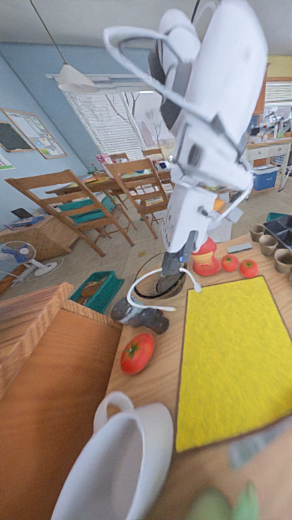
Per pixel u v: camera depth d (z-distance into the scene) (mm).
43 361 195
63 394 205
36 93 2066
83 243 1716
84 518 128
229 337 268
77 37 1823
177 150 152
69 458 191
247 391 211
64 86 1242
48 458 173
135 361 224
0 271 1154
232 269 372
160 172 1522
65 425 197
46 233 1385
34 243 1377
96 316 297
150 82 126
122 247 1572
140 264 1324
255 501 120
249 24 120
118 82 2296
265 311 300
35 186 943
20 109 1834
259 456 169
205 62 127
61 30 1690
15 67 1887
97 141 2645
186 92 156
